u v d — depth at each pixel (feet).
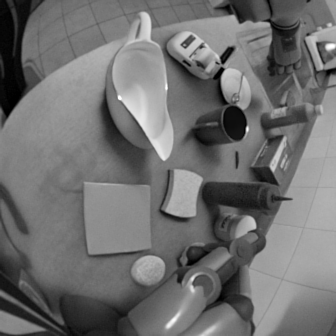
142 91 0.940
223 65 1.145
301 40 3.572
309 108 1.618
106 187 0.752
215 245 0.472
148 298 0.210
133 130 0.723
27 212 0.423
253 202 0.993
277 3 0.798
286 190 1.951
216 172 1.442
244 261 0.333
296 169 2.186
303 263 1.201
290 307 0.946
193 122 1.315
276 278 1.194
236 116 1.332
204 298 0.240
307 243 1.332
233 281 0.317
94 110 0.802
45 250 0.458
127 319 0.165
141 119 0.937
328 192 1.658
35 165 0.521
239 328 0.214
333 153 2.085
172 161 1.161
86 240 0.680
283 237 1.495
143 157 1.013
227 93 1.587
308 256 1.230
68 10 2.009
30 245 0.361
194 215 1.141
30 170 0.490
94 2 2.555
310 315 0.832
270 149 1.787
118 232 0.761
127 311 0.725
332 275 1.007
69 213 0.646
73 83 0.698
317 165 2.062
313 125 2.845
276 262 1.316
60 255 0.534
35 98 0.512
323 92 3.822
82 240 0.669
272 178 1.689
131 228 0.818
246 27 1.964
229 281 0.319
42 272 0.352
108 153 0.855
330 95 3.570
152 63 0.867
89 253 0.618
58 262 0.505
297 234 1.452
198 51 1.310
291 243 1.405
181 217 1.164
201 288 0.248
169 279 0.255
